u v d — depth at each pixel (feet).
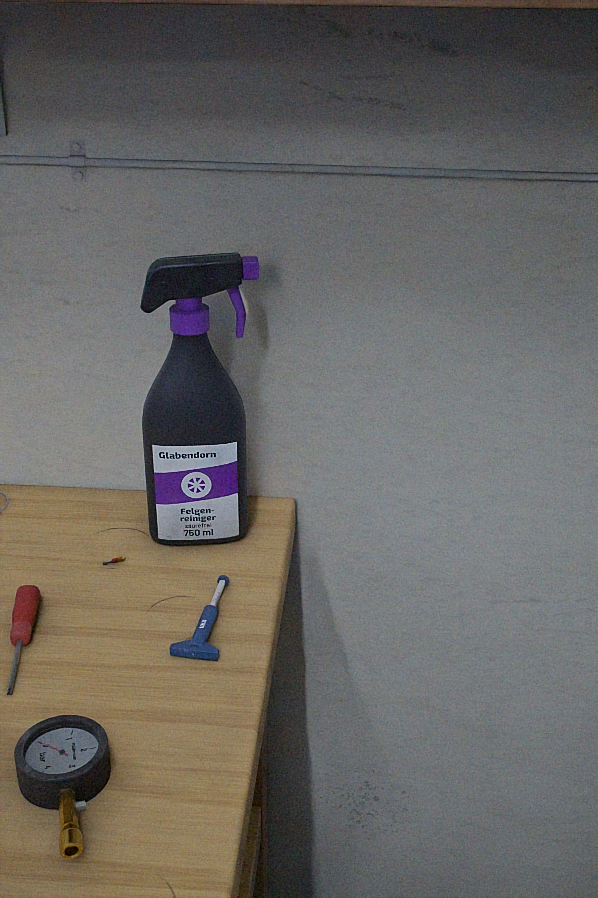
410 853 4.022
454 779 3.824
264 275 2.985
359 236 2.908
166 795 2.182
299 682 3.673
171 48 2.718
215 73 2.737
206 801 2.168
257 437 3.231
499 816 3.891
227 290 2.757
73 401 3.228
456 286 2.951
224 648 2.619
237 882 2.065
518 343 3.015
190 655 2.572
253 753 2.300
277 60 2.709
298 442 3.227
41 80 2.784
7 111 2.830
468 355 3.046
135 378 3.173
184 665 2.559
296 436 3.218
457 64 2.676
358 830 3.988
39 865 2.020
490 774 3.798
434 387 3.102
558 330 2.986
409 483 3.262
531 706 3.634
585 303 2.942
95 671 2.537
